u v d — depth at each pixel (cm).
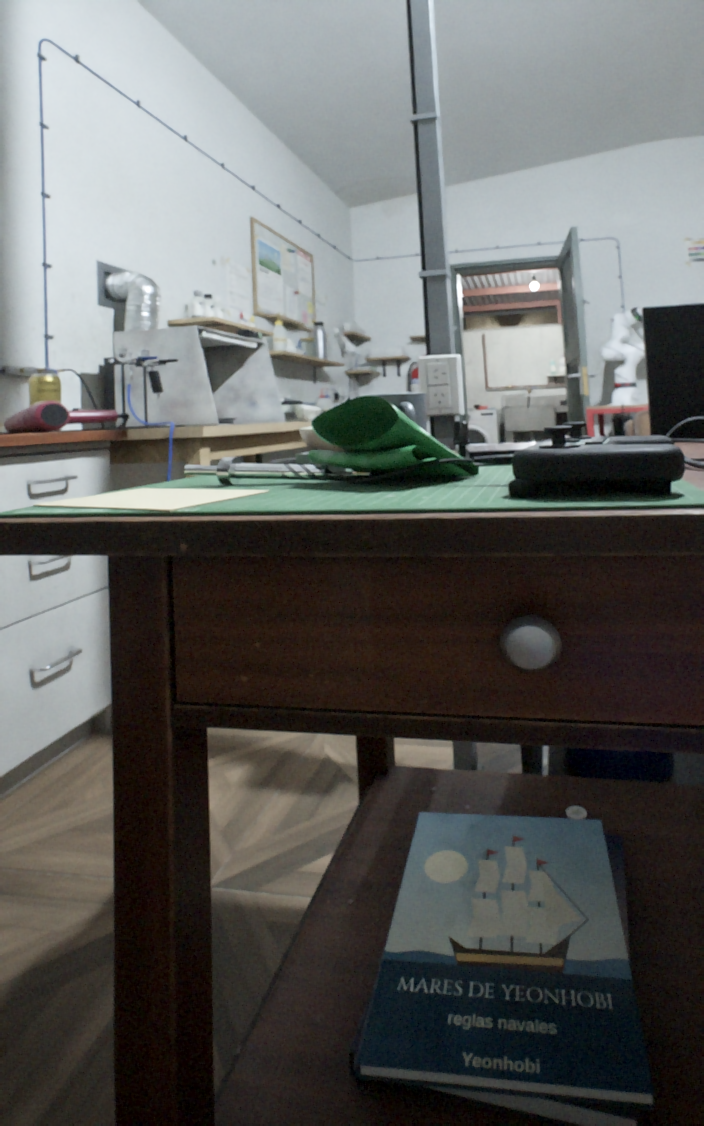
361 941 59.5
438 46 291.3
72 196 196.2
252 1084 47.6
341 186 435.2
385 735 38.6
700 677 35.4
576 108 372.6
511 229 454.6
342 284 449.7
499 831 69.8
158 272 237.4
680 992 53.2
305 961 57.7
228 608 41.0
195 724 41.1
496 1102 45.4
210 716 40.9
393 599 38.9
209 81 283.6
